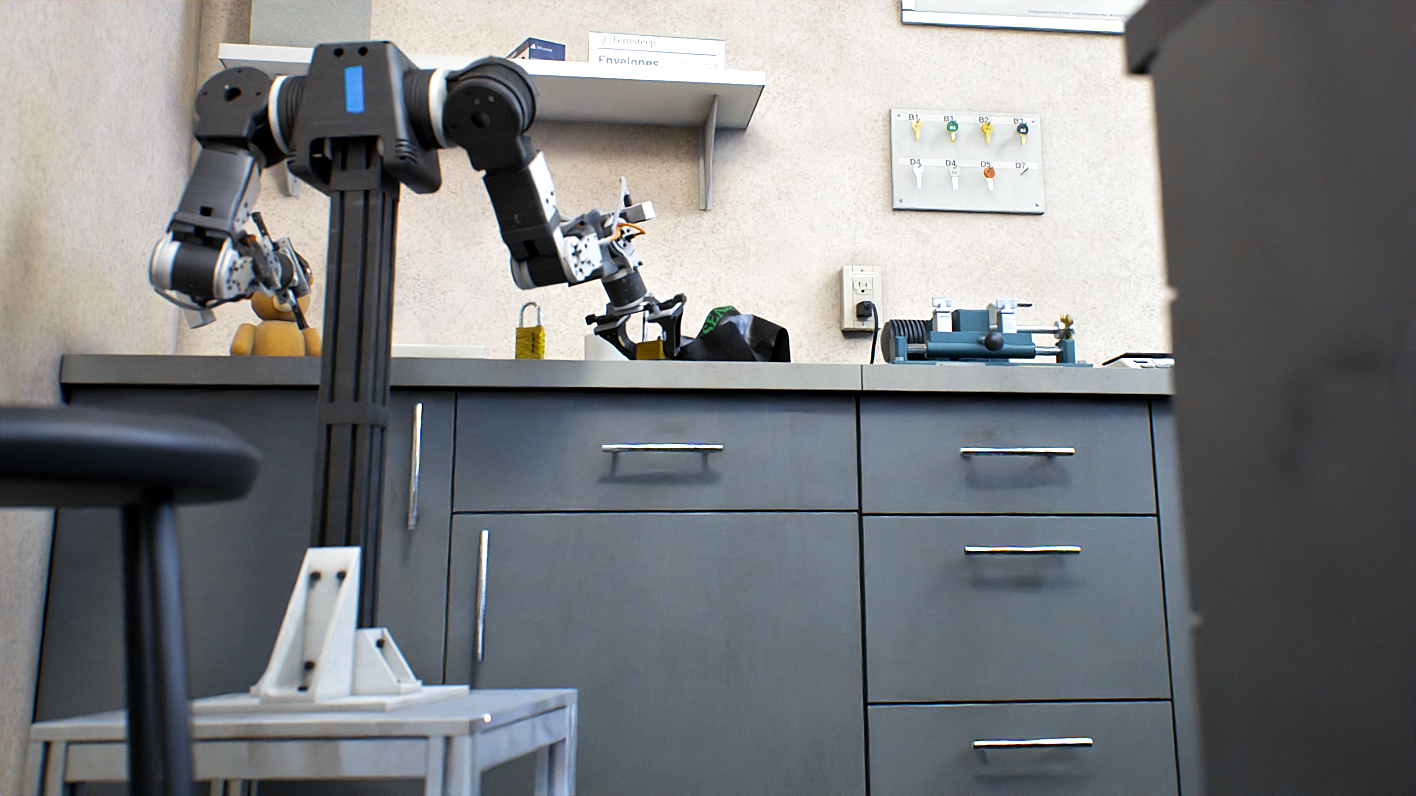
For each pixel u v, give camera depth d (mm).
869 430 2047
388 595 1896
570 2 2661
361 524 1592
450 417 1958
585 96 2480
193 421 1020
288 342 2216
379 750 1368
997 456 2068
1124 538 2072
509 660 1903
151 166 2251
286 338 2216
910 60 2745
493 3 2636
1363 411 636
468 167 2564
